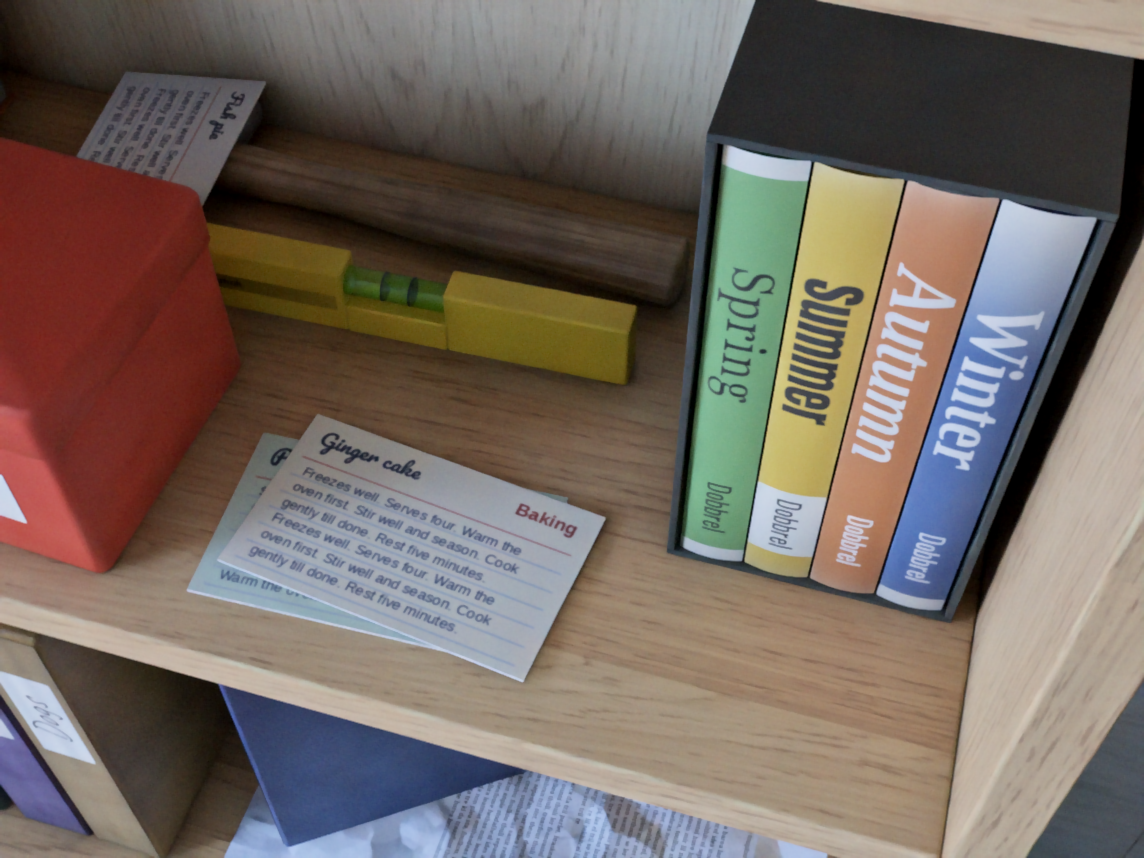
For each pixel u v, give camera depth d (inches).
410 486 22.38
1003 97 15.64
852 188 15.34
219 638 20.87
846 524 19.99
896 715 20.16
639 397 23.59
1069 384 17.61
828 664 20.64
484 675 20.52
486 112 25.78
